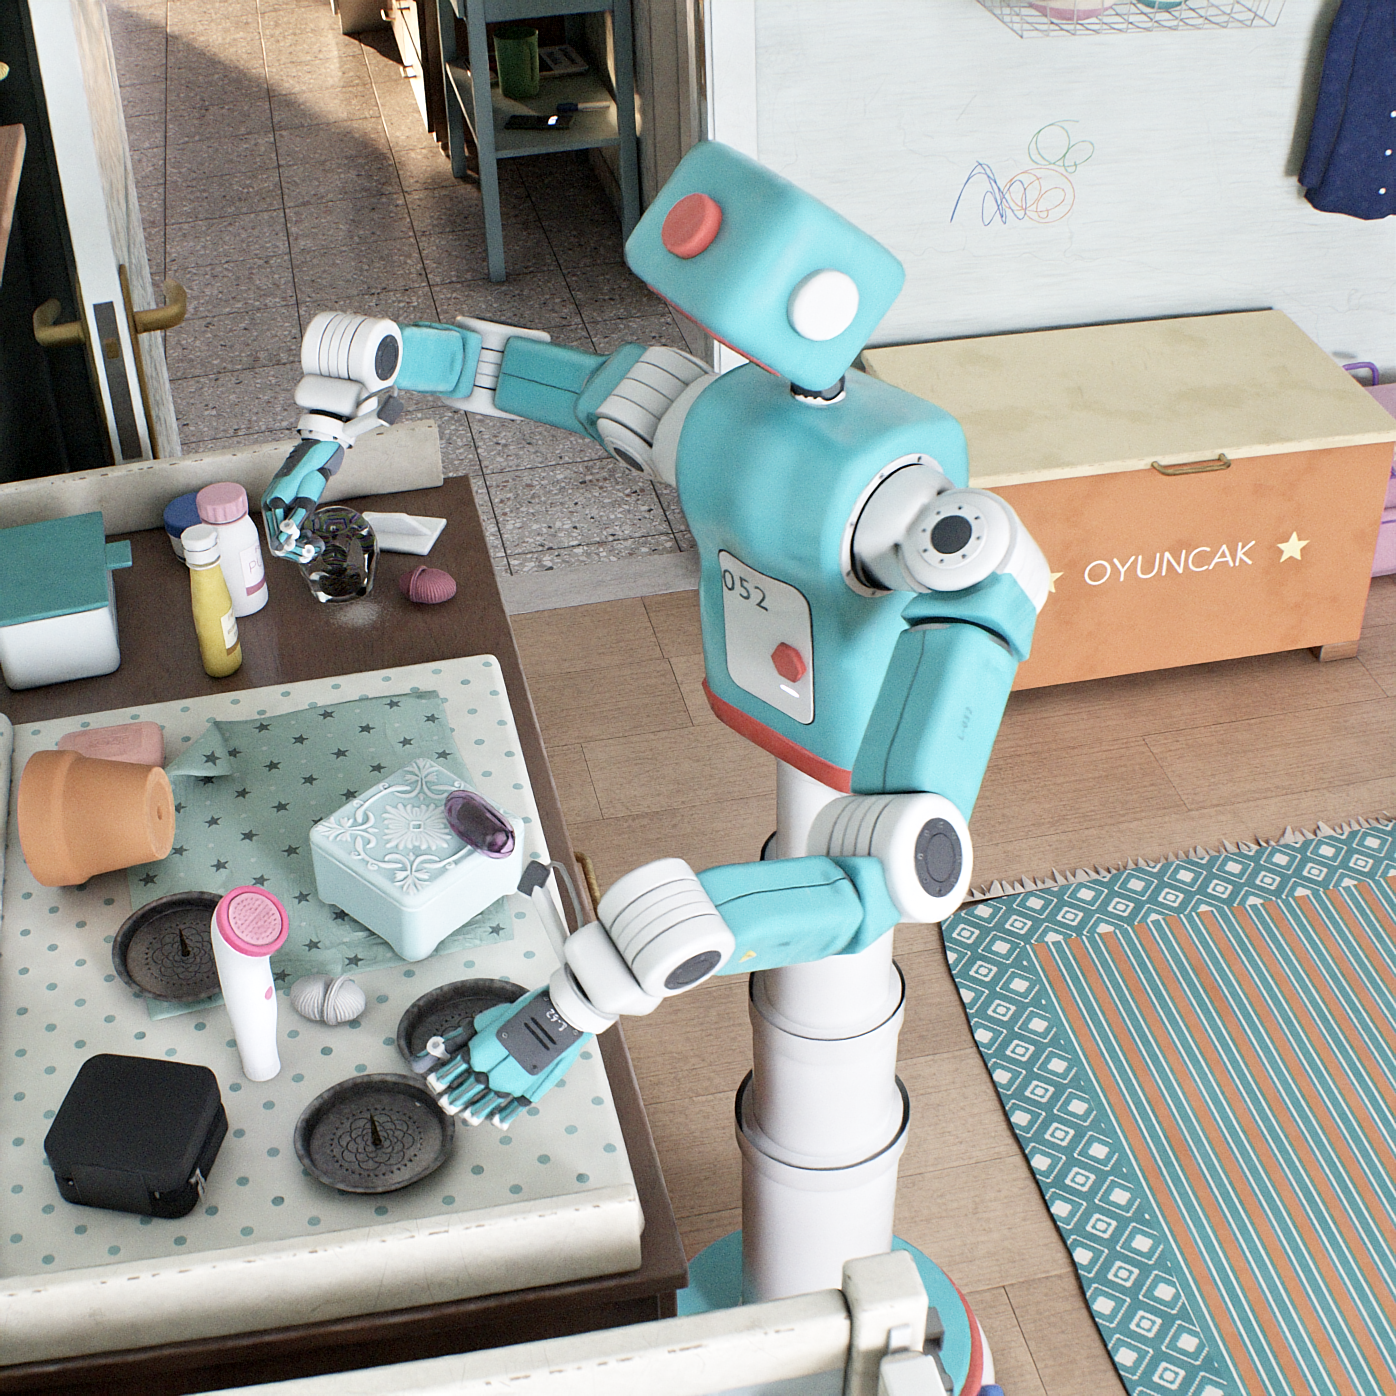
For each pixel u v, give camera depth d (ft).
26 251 9.546
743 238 4.084
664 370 4.917
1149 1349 7.304
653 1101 8.487
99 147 6.691
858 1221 6.187
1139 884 9.334
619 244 15.343
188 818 5.490
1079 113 10.070
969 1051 8.609
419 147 17.253
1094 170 10.290
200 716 5.859
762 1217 6.272
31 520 6.741
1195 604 10.270
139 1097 4.445
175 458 6.741
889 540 4.410
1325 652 10.637
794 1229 6.203
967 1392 6.780
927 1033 8.707
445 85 16.105
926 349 10.588
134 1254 4.317
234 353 14.217
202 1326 4.189
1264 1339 7.297
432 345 5.175
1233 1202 7.823
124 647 6.303
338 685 5.943
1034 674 10.364
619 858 9.717
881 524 4.414
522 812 5.443
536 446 12.889
